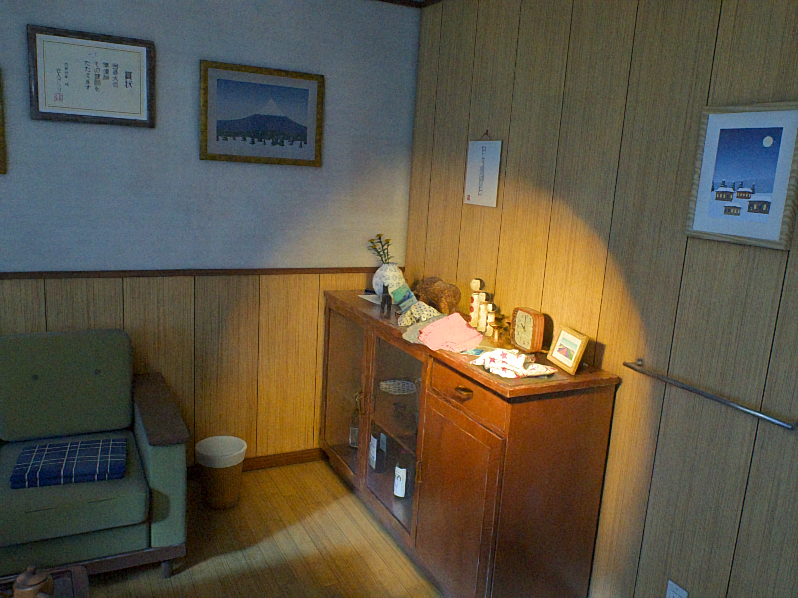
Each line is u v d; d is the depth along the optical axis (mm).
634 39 2141
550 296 2556
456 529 2317
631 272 2187
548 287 2565
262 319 3325
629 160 2178
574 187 2416
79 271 2885
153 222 2994
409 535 2652
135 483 2374
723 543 1910
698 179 1920
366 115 3357
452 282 3195
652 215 2101
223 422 3341
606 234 2282
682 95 1984
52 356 2627
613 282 2261
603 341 2312
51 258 2833
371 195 3460
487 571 2160
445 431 2362
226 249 3170
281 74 3095
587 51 2332
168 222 3023
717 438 1917
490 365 2146
